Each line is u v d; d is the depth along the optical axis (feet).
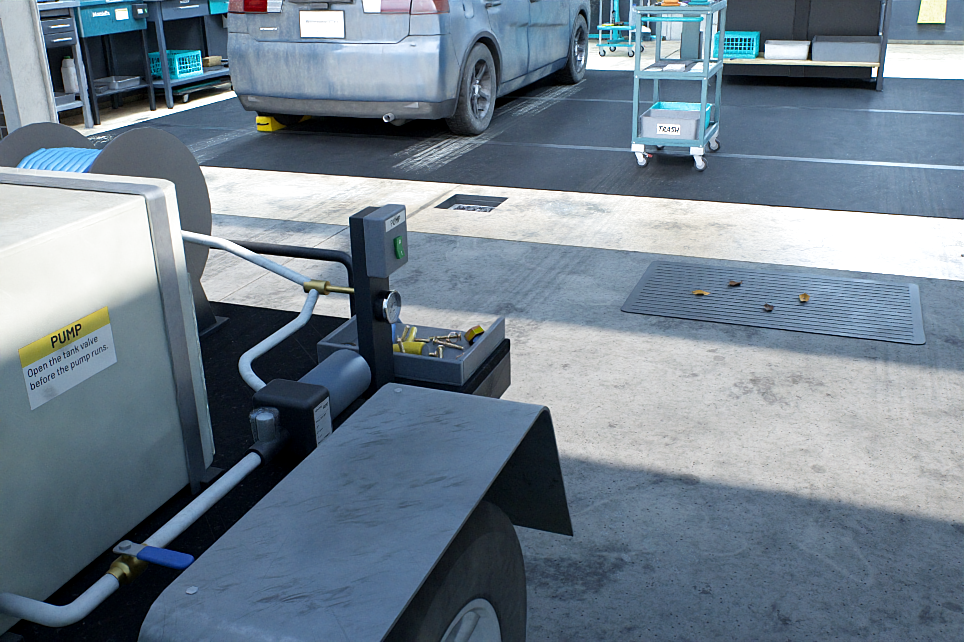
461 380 5.451
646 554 6.768
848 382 9.260
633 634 5.997
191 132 22.305
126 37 26.475
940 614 6.102
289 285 12.243
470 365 5.559
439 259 13.095
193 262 6.211
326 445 3.875
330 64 19.662
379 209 5.028
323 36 19.593
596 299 11.523
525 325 10.805
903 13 35.667
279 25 19.938
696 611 6.187
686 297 11.481
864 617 6.093
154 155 5.748
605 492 7.533
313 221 15.016
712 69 17.286
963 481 7.560
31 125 5.815
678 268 12.473
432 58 19.046
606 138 20.536
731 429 8.440
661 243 13.544
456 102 19.964
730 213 14.906
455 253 13.328
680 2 17.506
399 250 5.049
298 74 20.010
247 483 4.535
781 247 13.250
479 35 20.325
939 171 17.112
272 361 5.850
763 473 7.743
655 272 12.352
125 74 26.599
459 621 4.058
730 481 7.642
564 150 19.485
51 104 16.787
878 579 6.446
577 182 16.940
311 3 19.392
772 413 8.701
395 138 21.057
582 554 6.786
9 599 3.425
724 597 6.310
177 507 4.355
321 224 14.846
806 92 25.760
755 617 6.119
